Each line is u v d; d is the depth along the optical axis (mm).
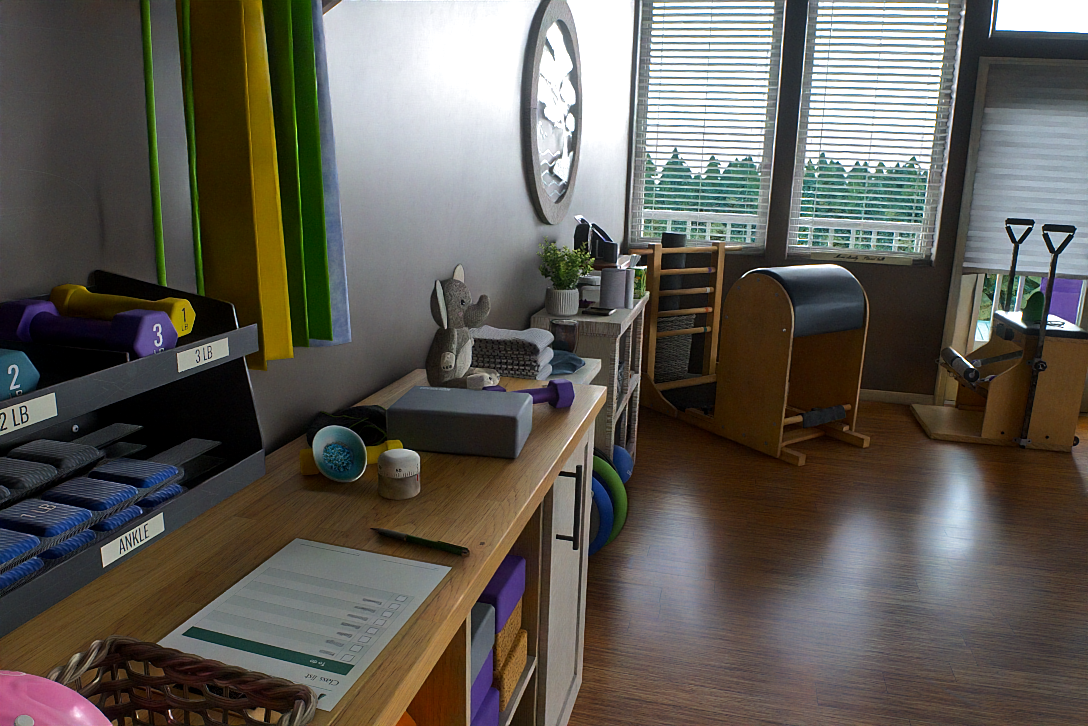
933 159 4626
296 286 1119
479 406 1340
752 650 2252
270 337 1094
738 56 4687
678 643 2280
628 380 3200
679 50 4787
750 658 2214
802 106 4733
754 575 2687
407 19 1696
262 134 1029
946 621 2416
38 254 843
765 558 2811
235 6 936
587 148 3697
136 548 718
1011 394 4011
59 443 826
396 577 912
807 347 4298
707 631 2345
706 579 2653
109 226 940
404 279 1809
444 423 1309
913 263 4699
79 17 862
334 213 1204
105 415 955
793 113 4636
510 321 2689
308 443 1325
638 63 4847
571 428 1481
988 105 4348
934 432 4158
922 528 3082
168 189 1034
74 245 890
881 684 2102
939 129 4582
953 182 4500
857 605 2505
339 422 1392
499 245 2493
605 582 2617
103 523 711
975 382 4133
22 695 416
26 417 588
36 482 745
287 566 926
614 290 3018
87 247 910
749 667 2172
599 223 4169
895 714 1979
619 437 3269
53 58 834
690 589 2586
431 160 1899
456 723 1087
